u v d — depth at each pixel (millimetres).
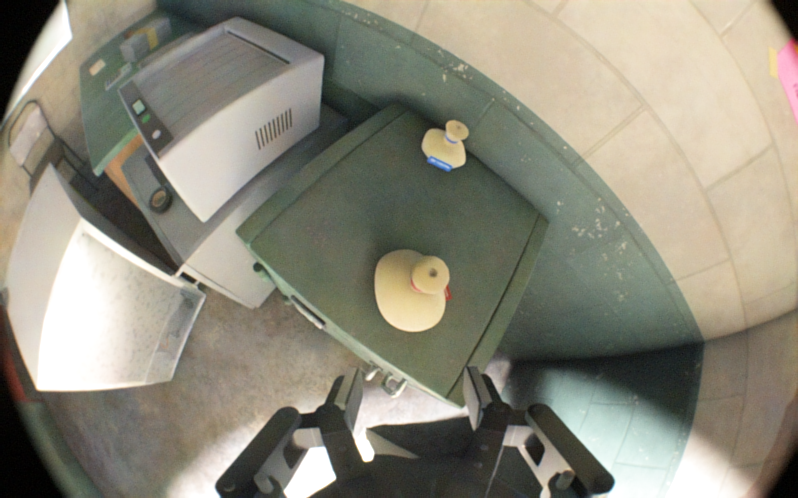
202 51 400
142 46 457
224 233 531
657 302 514
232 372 926
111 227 507
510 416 102
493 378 1301
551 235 613
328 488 60
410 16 386
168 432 668
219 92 378
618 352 765
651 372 588
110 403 541
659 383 529
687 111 226
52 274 163
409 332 387
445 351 393
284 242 374
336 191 430
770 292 204
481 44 372
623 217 447
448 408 1175
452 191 506
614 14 204
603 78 295
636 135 322
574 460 63
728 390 268
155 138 278
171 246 439
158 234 433
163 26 496
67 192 234
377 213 440
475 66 413
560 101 373
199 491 594
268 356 1013
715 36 101
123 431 518
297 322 1112
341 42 505
